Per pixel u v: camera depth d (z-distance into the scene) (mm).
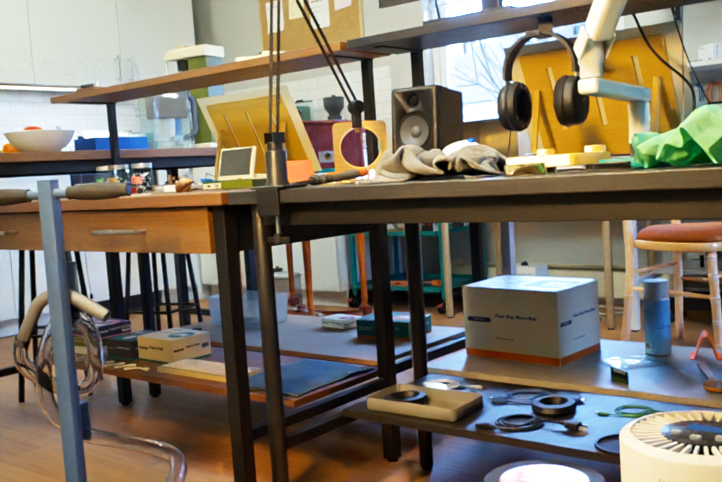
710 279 2881
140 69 5475
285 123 2609
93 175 4891
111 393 3155
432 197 1386
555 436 1598
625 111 1932
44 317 4716
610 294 3698
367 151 2205
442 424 1717
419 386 1917
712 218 1143
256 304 3439
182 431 2617
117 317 2937
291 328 2953
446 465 2173
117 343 2571
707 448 1186
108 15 5289
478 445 2311
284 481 1738
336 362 2319
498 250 4622
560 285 2246
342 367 2255
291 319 3137
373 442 2393
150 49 5537
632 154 1529
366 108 2192
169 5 5657
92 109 5573
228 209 1764
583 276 4396
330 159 3802
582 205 1259
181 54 3510
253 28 5816
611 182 1190
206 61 3463
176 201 1802
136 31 5452
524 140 2231
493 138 2437
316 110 5530
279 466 1732
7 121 5117
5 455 2491
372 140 2192
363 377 2170
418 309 2115
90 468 2327
